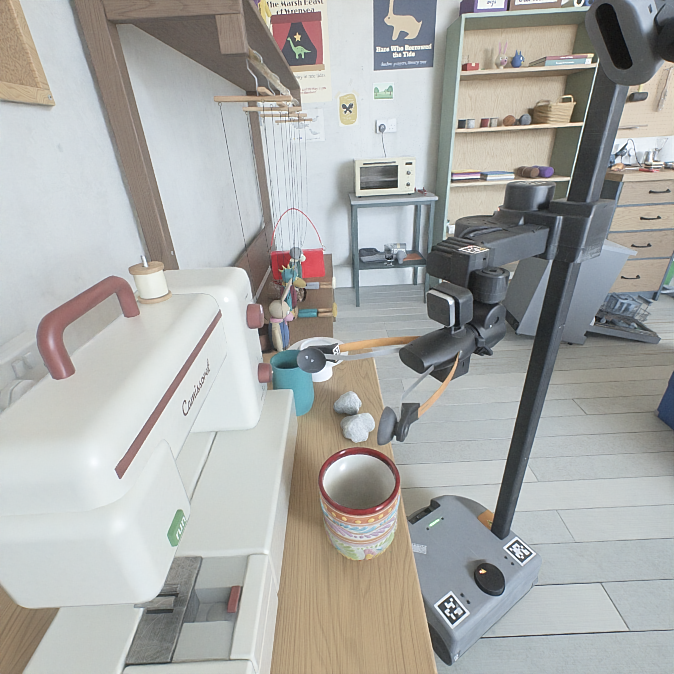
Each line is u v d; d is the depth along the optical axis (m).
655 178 2.327
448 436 1.631
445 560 0.999
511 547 1.022
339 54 2.564
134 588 0.225
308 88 2.652
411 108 2.722
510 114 2.726
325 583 0.402
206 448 0.474
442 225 2.820
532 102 2.693
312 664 0.341
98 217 0.751
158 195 0.854
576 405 1.772
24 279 0.566
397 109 2.724
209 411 0.470
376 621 0.368
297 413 0.643
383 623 0.367
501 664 0.926
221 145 1.622
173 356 0.288
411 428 1.687
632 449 1.516
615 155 2.640
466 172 2.674
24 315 0.562
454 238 0.581
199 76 1.388
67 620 0.306
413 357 0.480
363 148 2.840
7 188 0.545
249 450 0.466
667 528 1.215
